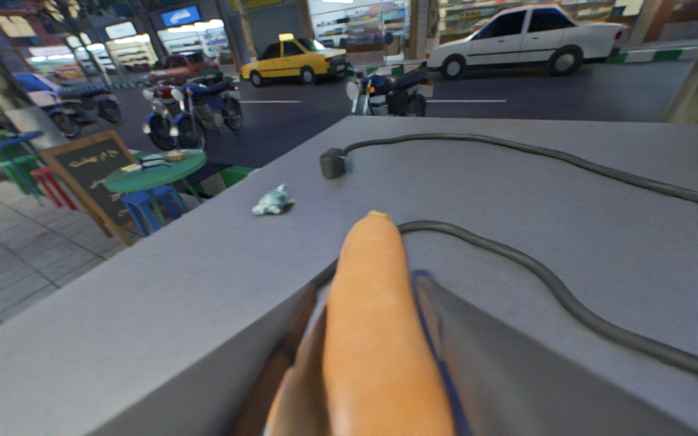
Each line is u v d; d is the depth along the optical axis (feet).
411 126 1.717
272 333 0.236
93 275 0.828
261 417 0.184
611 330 0.495
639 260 0.653
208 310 0.668
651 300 0.564
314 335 0.326
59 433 0.477
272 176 1.302
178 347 0.592
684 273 0.610
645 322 0.528
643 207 0.815
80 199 6.614
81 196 6.206
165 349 0.591
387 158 1.333
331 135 1.740
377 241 0.385
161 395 0.167
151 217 6.248
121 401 0.510
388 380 0.255
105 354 0.597
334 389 0.252
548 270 0.620
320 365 0.277
